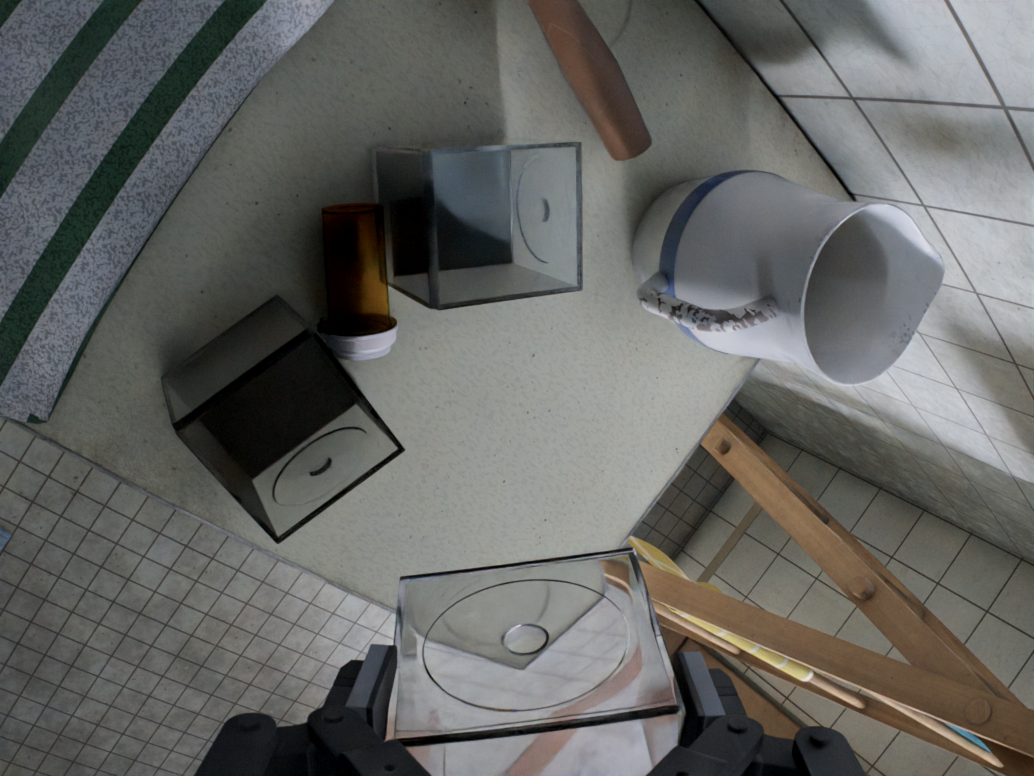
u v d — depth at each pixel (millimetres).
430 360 470
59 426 387
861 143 510
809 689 1172
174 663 1315
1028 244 474
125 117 339
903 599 1039
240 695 1391
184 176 367
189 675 1334
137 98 339
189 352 407
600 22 450
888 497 1475
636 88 474
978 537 1302
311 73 391
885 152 499
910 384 878
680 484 1700
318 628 1421
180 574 1275
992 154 420
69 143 333
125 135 342
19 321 344
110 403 396
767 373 1290
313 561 475
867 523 1478
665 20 468
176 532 1251
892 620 579
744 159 525
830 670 569
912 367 826
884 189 544
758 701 1419
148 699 1312
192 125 356
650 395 549
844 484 1561
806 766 160
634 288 517
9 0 300
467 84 428
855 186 569
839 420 1254
